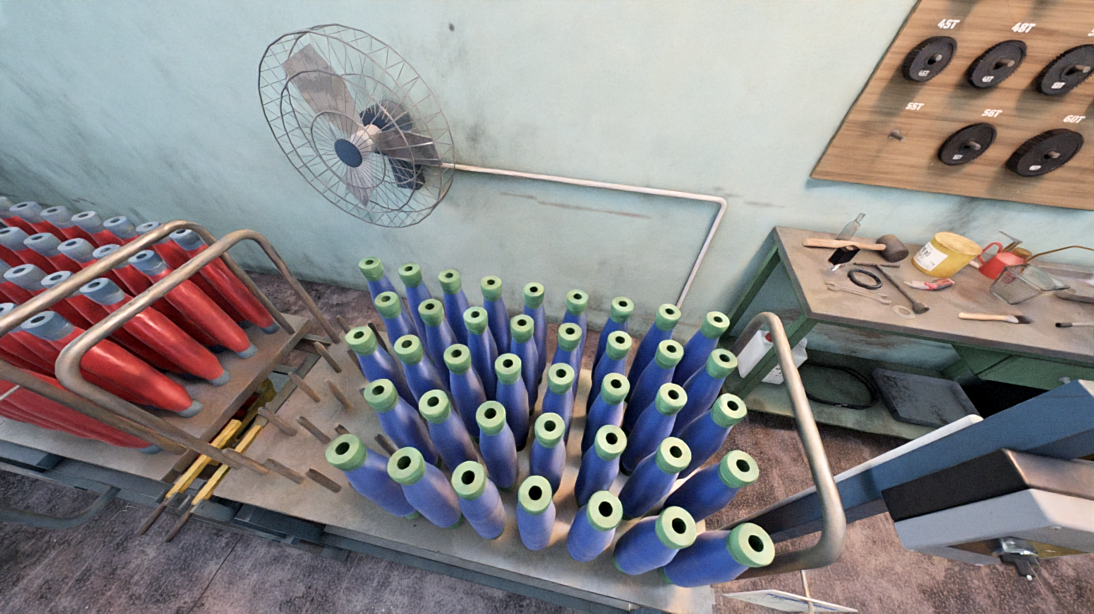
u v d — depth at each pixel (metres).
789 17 0.897
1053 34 0.816
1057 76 0.851
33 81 1.503
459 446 0.635
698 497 0.573
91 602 1.140
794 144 1.108
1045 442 0.299
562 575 0.704
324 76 1.037
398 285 2.058
